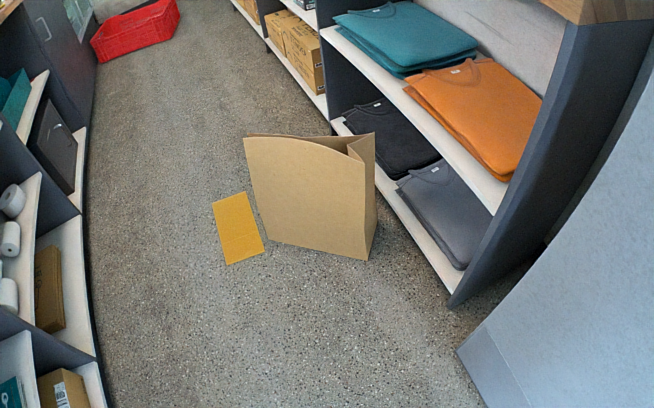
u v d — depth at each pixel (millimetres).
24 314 668
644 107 212
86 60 1718
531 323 519
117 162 1481
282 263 1129
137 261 1177
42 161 1077
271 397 898
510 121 687
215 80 1737
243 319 1035
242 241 1183
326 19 992
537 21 647
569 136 481
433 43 836
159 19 1992
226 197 1296
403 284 1052
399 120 1226
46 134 1117
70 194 1256
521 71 783
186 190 1336
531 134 445
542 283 463
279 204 1039
